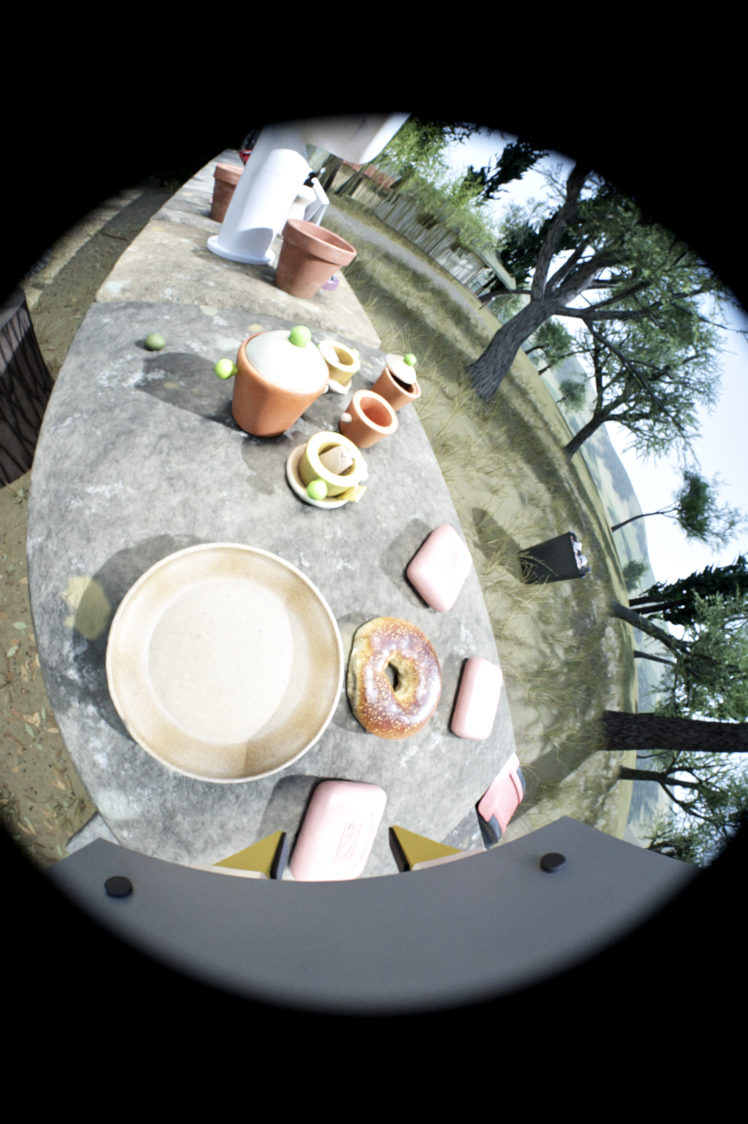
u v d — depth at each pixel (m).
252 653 0.162
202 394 0.179
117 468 0.132
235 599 0.164
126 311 0.135
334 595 0.213
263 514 0.193
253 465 0.197
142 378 0.147
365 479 0.242
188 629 0.141
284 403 0.163
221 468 0.180
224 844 0.109
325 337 0.292
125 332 0.136
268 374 0.141
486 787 0.263
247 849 0.055
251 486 0.192
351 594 0.222
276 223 0.200
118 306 0.128
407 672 0.214
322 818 0.134
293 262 0.224
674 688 2.904
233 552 0.155
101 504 0.122
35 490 0.091
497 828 0.550
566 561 1.742
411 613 0.256
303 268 0.234
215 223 0.222
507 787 0.622
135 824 0.082
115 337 0.130
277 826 0.134
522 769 1.397
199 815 0.109
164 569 0.127
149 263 0.147
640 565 31.097
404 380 0.278
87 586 0.110
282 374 0.144
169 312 0.165
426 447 0.348
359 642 0.203
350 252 0.224
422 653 0.217
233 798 0.126
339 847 0.128
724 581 4.980
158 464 0.151
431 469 0.340
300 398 0.162
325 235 0.229
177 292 0.173
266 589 0.177
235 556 0.158
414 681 0.209
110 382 0.129
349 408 0.233
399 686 0.214
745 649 2.412
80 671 0.096
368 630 0.204
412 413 0.354
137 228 0.587
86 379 0.115
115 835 0.071
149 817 0.090
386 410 0.256
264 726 0.151
